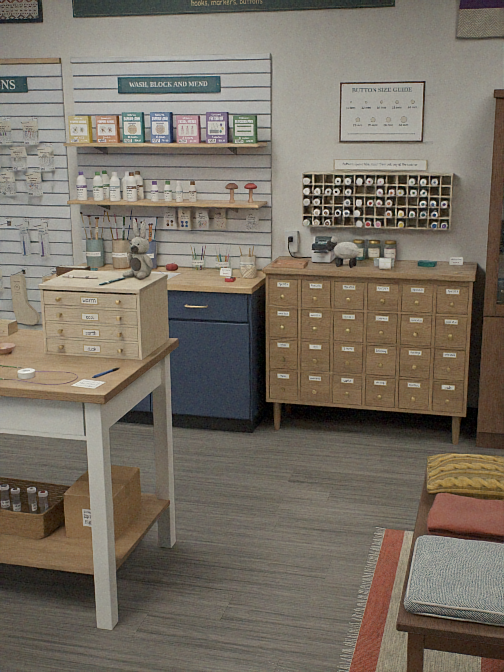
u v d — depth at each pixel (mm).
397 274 4771
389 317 4858
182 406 5189
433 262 4918
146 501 3798
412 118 4946
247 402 5079
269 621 3322
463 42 4799
